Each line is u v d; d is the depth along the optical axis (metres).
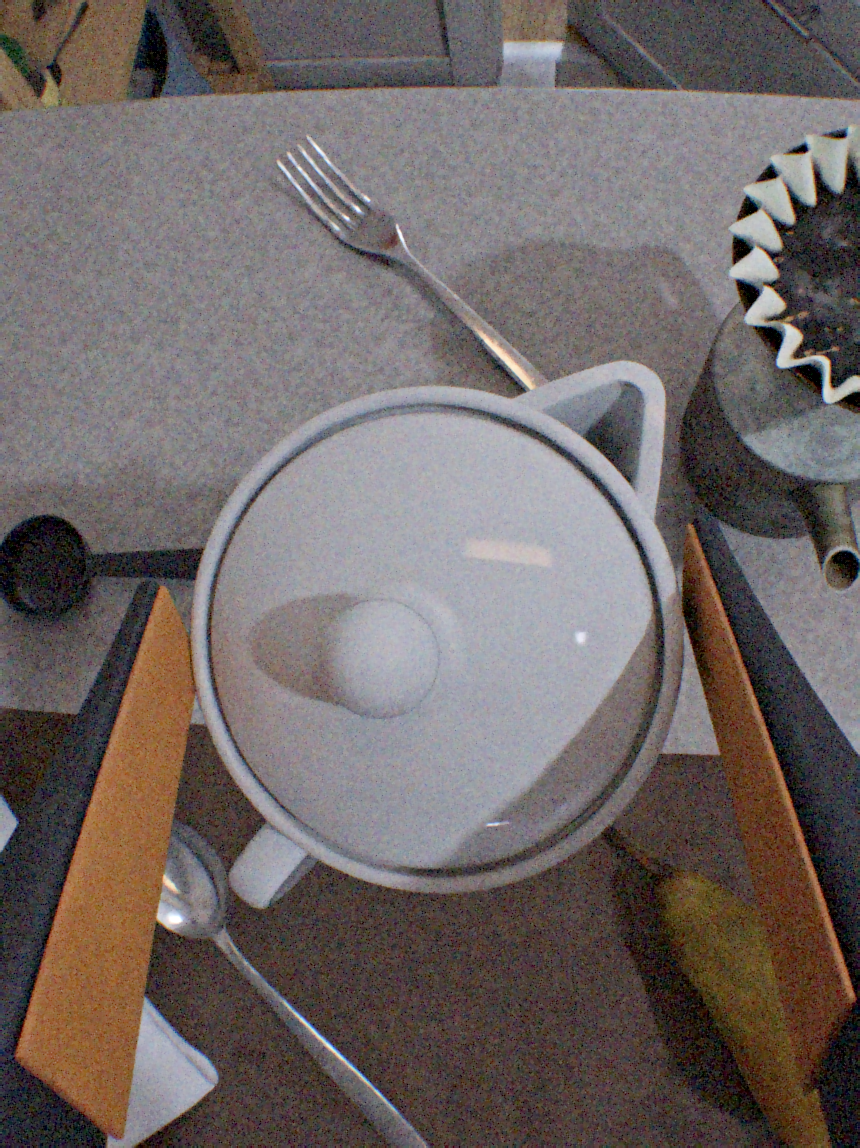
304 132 0.472
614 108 0.457
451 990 0.385
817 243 0.275
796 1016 0.096
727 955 0.332
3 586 0.426
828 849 0.091
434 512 0.129
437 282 0.435
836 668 0.395
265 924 0.398
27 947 0.094
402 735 0.129
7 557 0.431
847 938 0.084
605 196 0.448
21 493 0.448
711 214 0.441
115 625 0.431
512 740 0.128
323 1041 0.376
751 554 0.408
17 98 0.757
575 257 0.443
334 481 0.135
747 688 0.110
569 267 0.442
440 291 0.434
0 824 0.367
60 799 0.109
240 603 0.140
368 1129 0.376
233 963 0.378
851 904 0.085
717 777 0.391
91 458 0.448
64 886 0.102
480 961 0.386
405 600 0.126
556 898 0.387
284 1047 0.387
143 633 0.134
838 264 0.273
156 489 0.441
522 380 0.429
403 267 0.451
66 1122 0.092
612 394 0.148
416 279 0.449
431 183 0.458
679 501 0.416
